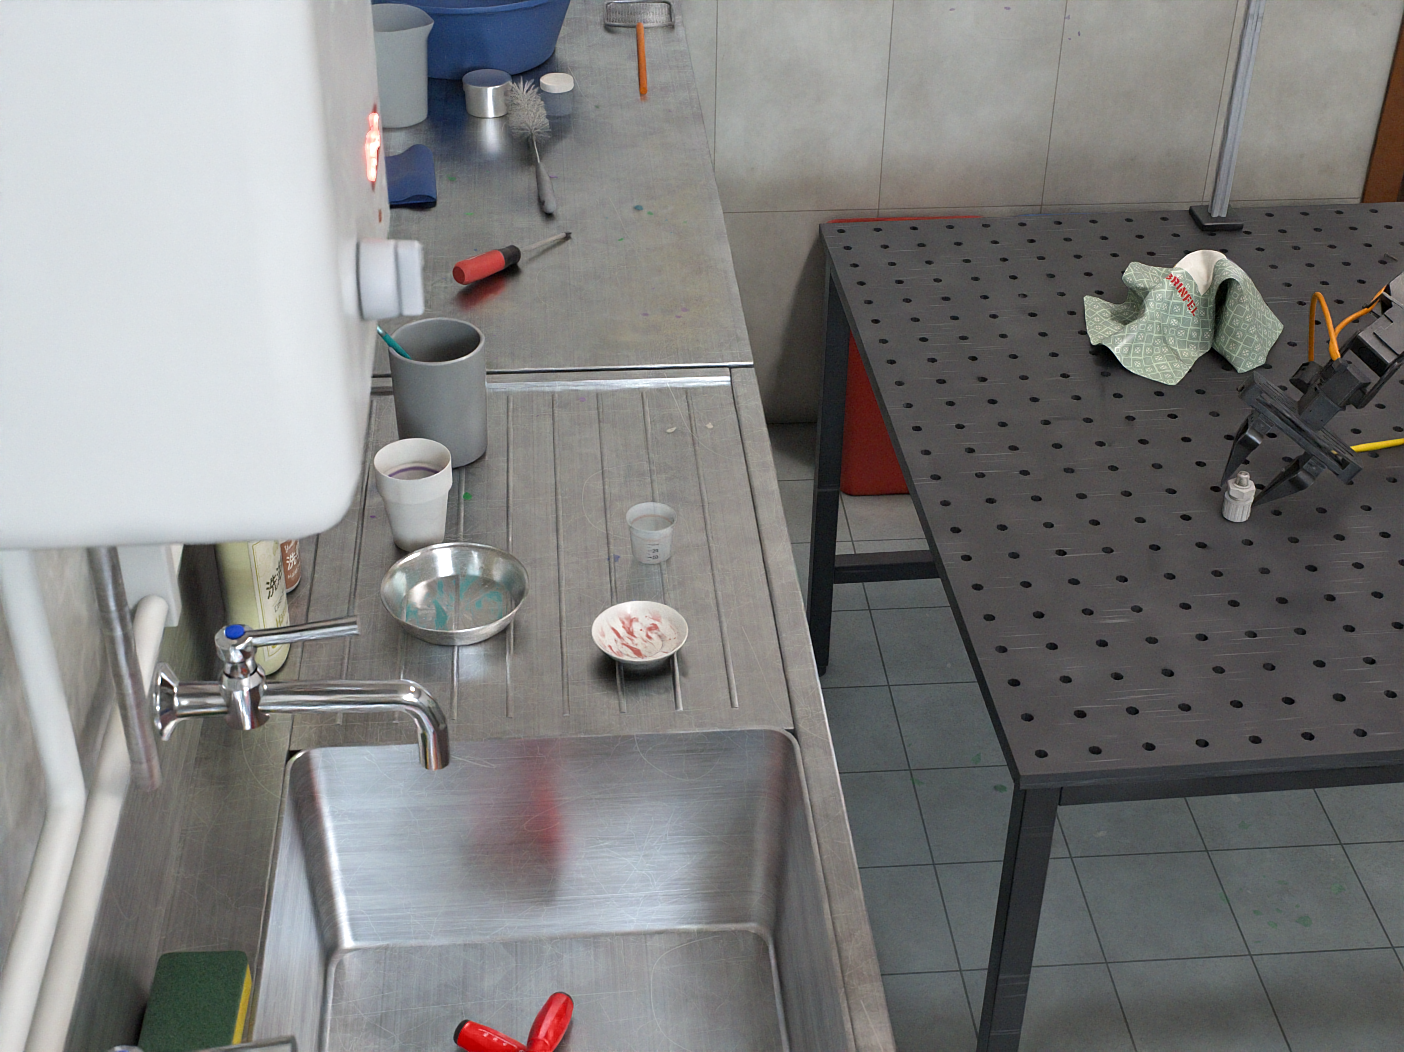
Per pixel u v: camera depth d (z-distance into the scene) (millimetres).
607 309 2307
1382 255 2626
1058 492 2137
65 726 1097
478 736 1679
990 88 3369
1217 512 2109
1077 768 1763
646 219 2508
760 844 1755
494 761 1680
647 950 1781
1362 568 2026
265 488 834
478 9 2775
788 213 3474
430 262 2400
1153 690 1856
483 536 1927
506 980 1749
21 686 1176
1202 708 1835
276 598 1704
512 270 2386
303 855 1668
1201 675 1876
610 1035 1699
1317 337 2435
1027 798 1788
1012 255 2610
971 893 2707
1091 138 3439
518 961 1768
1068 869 2748
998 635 1924
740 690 1735
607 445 2069
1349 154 3499
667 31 3066
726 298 2334
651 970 1761
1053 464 2183
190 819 1581
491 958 1770
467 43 2830
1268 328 2391
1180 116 3429
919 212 3495
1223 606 1968
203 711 1344
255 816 1585
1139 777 1774
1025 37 3320
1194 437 2235
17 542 844
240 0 713
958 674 3106
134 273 771
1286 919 2675
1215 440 2230
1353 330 2451
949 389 2317
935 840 2793
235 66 726
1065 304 2497
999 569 2016
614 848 1745
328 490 844
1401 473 2178
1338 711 1835
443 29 2809
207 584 1722
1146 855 2774
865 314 2468
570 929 1794
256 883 1522
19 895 1156
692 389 2168
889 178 3451
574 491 1996
